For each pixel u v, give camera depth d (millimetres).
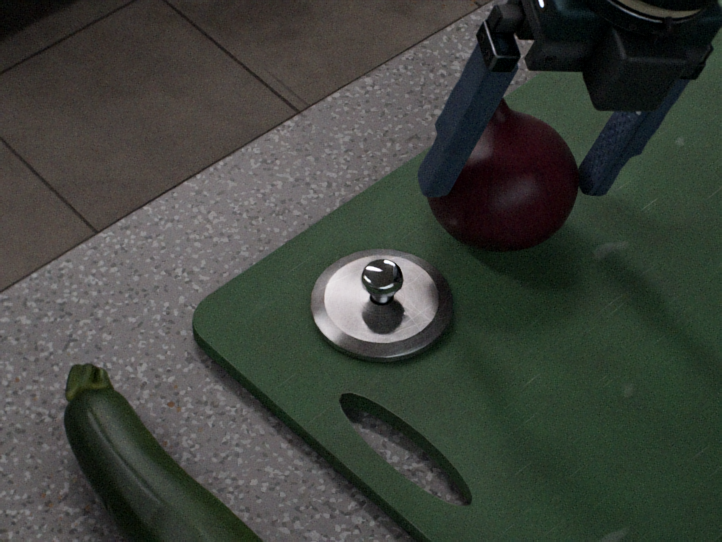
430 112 1016
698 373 896
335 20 2409
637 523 841
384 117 1012
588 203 963
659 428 875
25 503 847
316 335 902
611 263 938
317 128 1005
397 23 2410
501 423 873
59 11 2403
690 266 939
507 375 891
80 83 2320
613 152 904
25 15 2396
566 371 894
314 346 897
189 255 945
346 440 863
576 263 937
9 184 2207
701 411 882
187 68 2343
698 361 901
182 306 924
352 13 2419
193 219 960
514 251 940
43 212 2181
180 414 882
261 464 866
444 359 895
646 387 890
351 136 1002
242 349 894
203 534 784
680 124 1002
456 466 857
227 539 782
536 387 887
